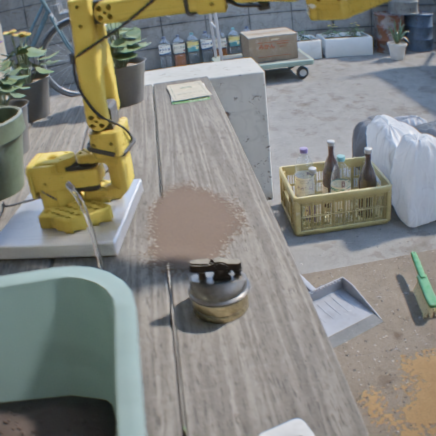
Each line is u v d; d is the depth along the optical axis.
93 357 0.320
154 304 0.503
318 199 1.995
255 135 2.030
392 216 2.119
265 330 0.453
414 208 1.974
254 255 0.556
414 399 1.294
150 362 0.435
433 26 4.825
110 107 0.570
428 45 4.548
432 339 1.478
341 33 4.731
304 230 2.063
